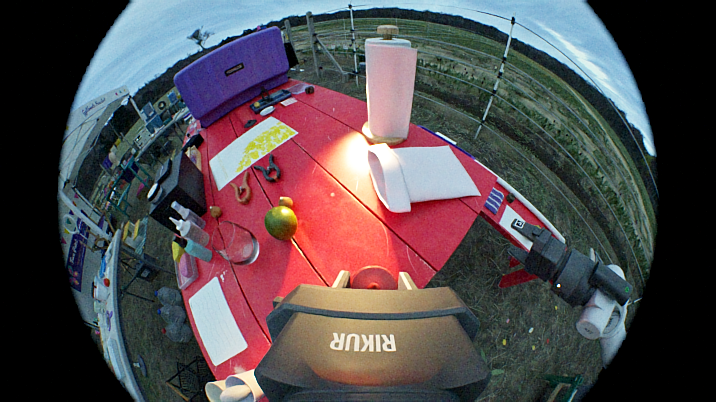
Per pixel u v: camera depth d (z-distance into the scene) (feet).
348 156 1.624
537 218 2.031
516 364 1.531
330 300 0.254
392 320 0.213
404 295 0.269
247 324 0.831
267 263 1.087
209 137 2.323
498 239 3.317
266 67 2.564
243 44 1.917
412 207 1.269
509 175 4.381
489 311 2.465
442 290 0.271
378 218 1.265
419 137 1.737
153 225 4.195
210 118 2.541
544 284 2.394
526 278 1.948
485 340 2.130
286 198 1.262
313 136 1.863
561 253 0.485
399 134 1.611
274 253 1.129
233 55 1.942
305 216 1.287
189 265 0.990
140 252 3.400
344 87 8.531
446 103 6.523
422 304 0.236
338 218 1.261
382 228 1.193
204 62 1.628
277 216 1.025
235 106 2.811
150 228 4.112
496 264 3.000
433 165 1.326
